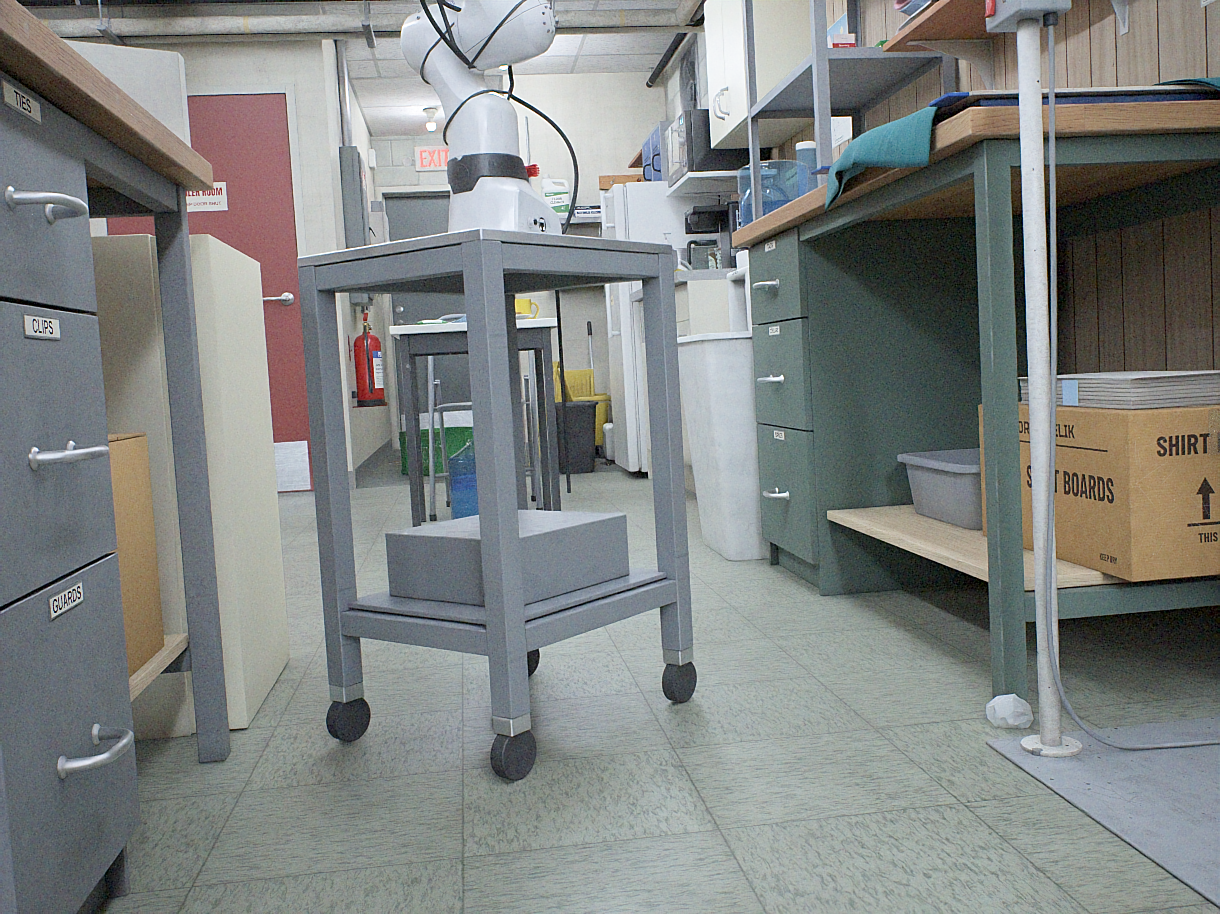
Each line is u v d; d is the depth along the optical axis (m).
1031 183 1.528
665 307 1.866
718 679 2.049
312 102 5.898
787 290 2.752
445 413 9.495
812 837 1.354
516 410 2.101
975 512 2.270
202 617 1.735
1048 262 2.728
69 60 1.120
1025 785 1.476
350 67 7.102
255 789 1.622
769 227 2.743
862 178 2.104
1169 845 1.265
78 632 1.143
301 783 1.635
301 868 1.348
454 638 1.633
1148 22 2.376
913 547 2.176
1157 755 1.539
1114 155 1.727
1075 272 2.719
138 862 1.392
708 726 1.788
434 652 2.369
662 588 1.860
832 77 3.538
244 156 5.874
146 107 1.665
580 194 7.593
